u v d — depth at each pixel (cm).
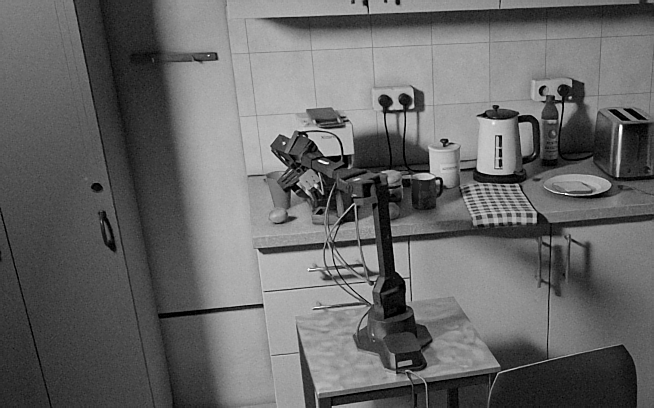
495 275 304.0
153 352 320.4
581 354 233.3
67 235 275.8
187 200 328.6
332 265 289.5
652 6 334.5
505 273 304.5
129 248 294.2
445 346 258.3
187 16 302.1
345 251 288.4
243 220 336.4
